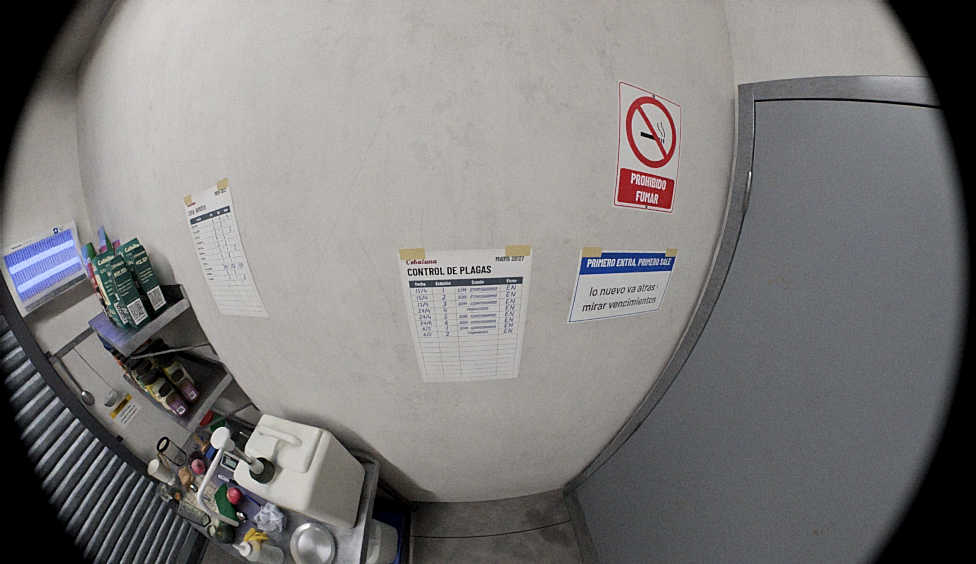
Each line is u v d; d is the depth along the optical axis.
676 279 0.409
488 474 0.773
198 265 0.288
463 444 0.608
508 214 0.325
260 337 0.383
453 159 0.286
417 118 0.257
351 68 0.210
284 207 0.281
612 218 0.339
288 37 0.159
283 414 0.526
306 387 0.459
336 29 0.174
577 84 0.246
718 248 0.379
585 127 0.276
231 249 0.290
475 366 0.446
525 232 0.339
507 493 0.993
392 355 0.420
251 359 0.412
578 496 0.859
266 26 0.134
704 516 0.205
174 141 0.162
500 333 0.414
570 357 0.465
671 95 0.245
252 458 0.260
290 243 0.307
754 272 0.260
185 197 0.220
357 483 0.493
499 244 0.343
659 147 0.286
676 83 0.233
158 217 0.211
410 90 0.238
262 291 0.336
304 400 0.485
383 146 0.268
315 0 0.137
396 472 0.729
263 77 0.180
